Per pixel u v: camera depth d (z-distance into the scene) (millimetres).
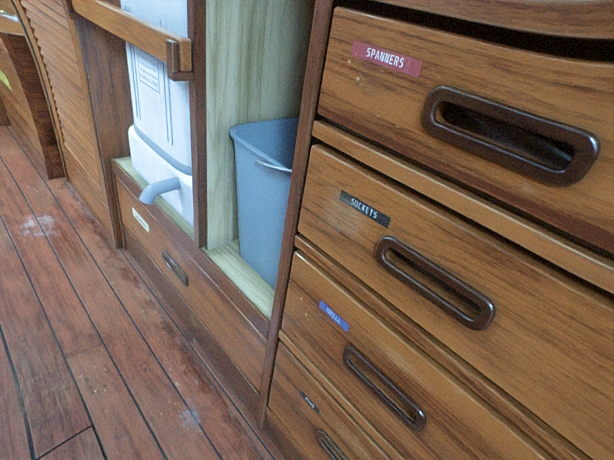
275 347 579
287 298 512
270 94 618
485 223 275
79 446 660
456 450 362
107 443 667
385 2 282
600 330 240
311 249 439
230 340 709
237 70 555
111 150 934
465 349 320
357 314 412
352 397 466
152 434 690
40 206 1201
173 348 845
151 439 681
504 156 246
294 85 643
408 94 290
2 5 1345
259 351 628
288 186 504
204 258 677
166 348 842
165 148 698
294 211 435
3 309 866
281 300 520
